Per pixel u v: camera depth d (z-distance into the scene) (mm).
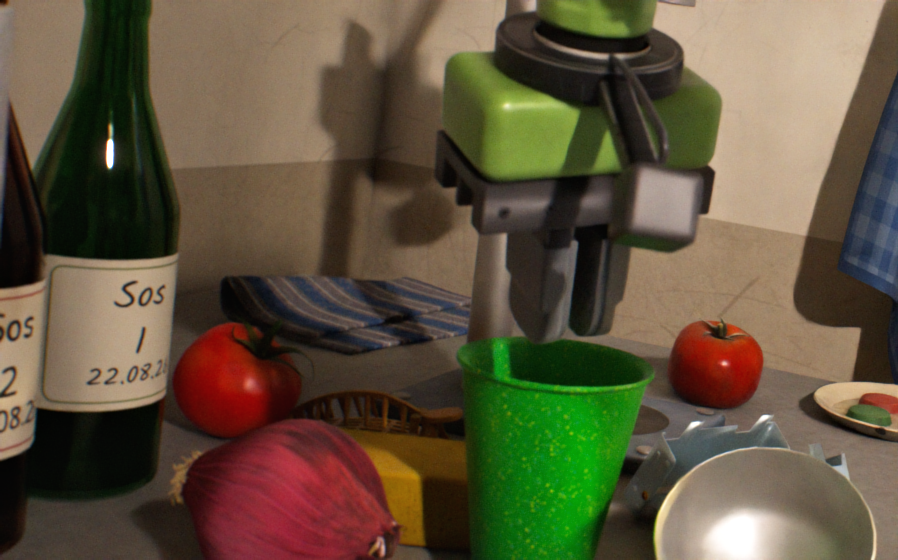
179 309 971
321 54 1139
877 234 1059
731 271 1180
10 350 519
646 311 1201
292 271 1153
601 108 461
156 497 623
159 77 959
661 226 413
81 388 592
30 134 858
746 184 1170
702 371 906
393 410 786
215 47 1011
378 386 856
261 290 971
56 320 585
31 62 849
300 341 931
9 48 357
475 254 1234
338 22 1154
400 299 1084
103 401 598
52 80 867
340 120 1182
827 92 1146
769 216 1167
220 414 697
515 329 1070
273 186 1107
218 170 1038
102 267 587
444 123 495
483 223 474
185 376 698
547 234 499
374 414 742
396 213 1248
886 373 1157
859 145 1144
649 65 479
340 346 925
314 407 793
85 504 603
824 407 926
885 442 906
